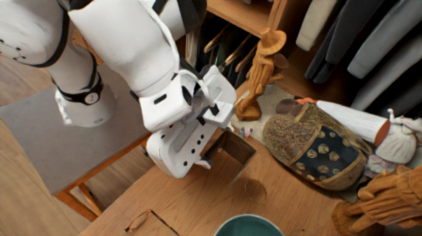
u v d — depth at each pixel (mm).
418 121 547
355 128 586
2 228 1252
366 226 503
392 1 885
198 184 590
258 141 691
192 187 584
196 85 360
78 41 1976
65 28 470
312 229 556
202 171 613
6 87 1798
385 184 419
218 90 410
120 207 535
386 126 562
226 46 1132
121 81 847
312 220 569
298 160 553
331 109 646
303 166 552
